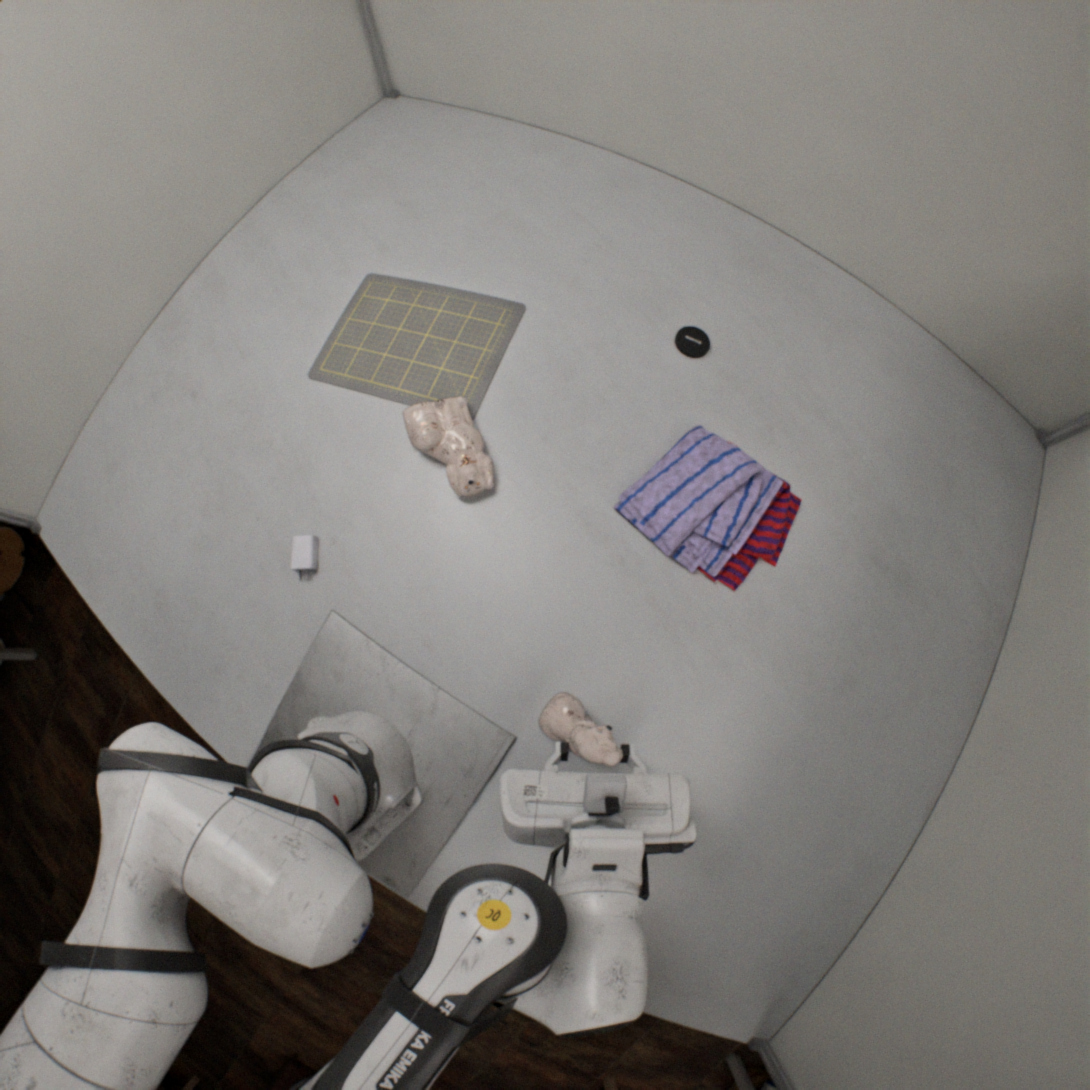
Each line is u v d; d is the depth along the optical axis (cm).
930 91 38.7
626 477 70.3
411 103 85.7
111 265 58.6
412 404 71.4
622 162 81.6
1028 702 54.8
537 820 45.2
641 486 66.9
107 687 147.4
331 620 65.5
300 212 79.1
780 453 71.4
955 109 38.6
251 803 29.7
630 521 68.1
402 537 68.4
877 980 48.0
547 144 82.3
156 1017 16.8
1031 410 71.9
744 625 67.2
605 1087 120.9
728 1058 126.8
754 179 71.7
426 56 72.5
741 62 50.8
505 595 67.4
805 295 76.8
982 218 49.7
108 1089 12.6
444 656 65.9
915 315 75.9
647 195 79.9
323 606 66.6
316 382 72.2
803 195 68.8
